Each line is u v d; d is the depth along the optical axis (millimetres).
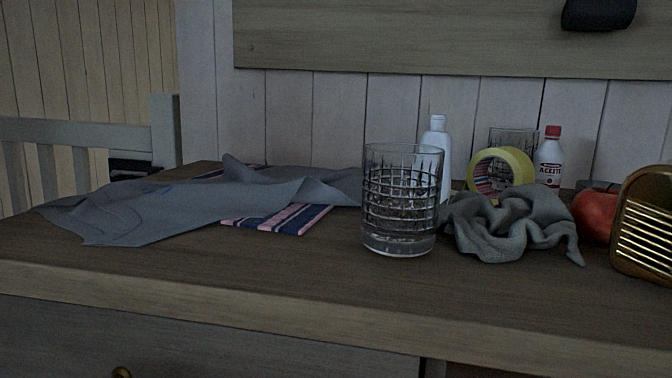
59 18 1588
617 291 351
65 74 1632
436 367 343
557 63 713
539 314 308
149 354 374
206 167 801
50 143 992
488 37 725
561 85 736
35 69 1508
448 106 781
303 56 795
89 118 1766
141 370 380
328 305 310
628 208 371
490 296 331
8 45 1408
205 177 692
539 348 285
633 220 370
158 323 364
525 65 723
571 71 711
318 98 826
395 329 303
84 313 378
